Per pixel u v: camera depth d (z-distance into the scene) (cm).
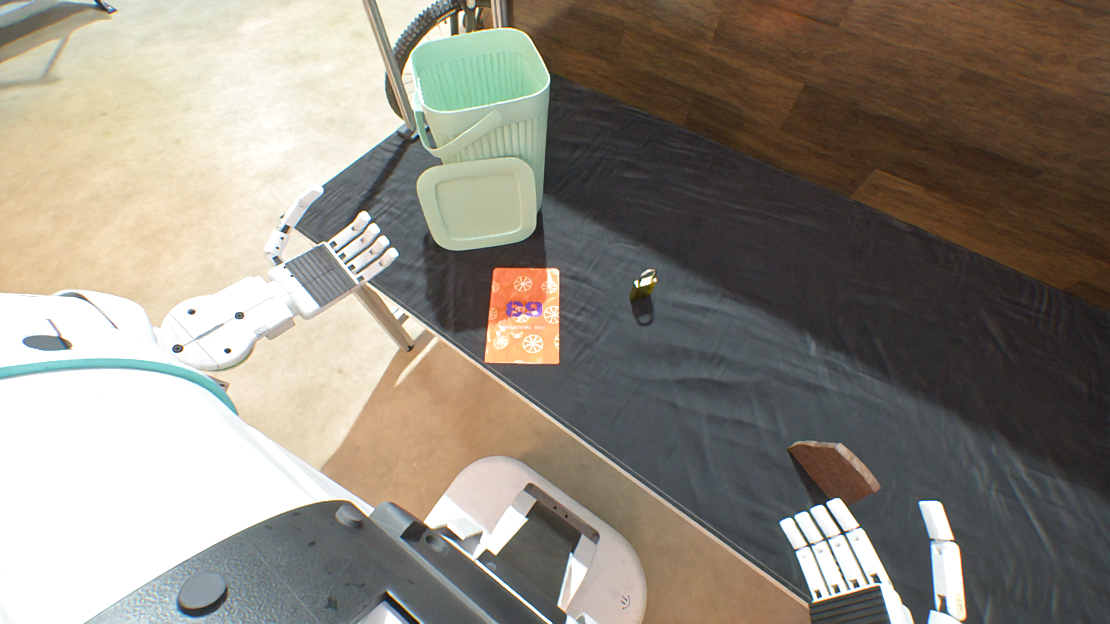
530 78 70.2
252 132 215.5
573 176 92.0
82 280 170.1
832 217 85.2
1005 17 56.2
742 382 67.9
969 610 52.3
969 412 64.9
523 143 65.5
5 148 213.1
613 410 65.9
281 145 210.0
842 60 71.2
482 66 71.9
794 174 91.5
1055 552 55.2
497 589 10.9
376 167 94.3
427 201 69.9
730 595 114.2
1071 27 53.2
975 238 78.6
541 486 94.3
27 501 6.4
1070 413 64.5
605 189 89.9
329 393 144.6
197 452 8.6
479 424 138.7
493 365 70.0
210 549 6.6
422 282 78.5
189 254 176.0
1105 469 60.3
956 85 64.4
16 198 194.5
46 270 172.9
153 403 9.2
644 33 88.8
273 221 184.6
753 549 56.1
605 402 66.6
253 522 7.8
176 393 10.1
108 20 277.9
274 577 6.7
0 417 7.3
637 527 122.9
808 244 81.8
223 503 7.8
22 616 5.3
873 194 84.3
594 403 66.5
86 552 6.1
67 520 6.4
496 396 143.4
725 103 89.3
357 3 282.3
